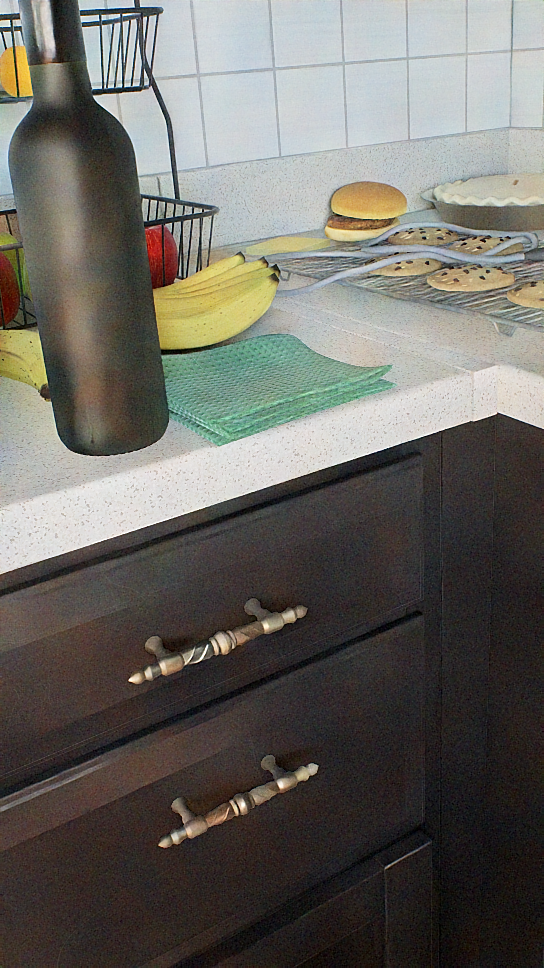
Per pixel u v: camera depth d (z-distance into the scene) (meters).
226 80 1.152
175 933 0.708
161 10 0.830
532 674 0.794
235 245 1.208
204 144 1.166
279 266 0.983
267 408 0.601
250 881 0.735
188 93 1.132
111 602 0.582
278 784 0.672
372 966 0.882
